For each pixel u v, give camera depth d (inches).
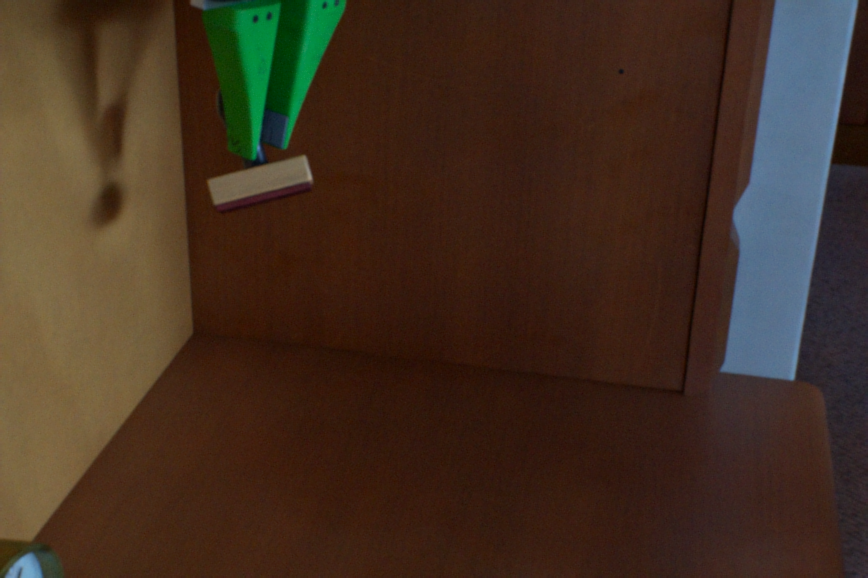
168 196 37.03
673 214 35.68
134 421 35.69
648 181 35.42
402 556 30.83
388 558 30.75
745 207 36.72
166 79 35.99
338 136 36.59
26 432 30.15
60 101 30.03
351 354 39.25
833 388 98.78
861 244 122.20
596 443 35.33
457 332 38.44
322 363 38.73
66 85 30.24
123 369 35.22
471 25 34.57
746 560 31.08
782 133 35.67
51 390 31.15
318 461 34.21
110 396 34.57
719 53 33.66
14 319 29.00
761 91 34.01
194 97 36.93
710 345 36.82
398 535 31.54
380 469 33.96
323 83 36.03
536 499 32.99
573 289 37.16
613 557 31.02
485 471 34.01
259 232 38.31
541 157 35.71
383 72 35.57
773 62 34.94
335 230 37.82
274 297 39.12
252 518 31.98
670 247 36.09
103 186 32.75
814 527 32.31
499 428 35.85
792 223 36.66
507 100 35.23
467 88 35.30
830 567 31.02
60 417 31.79
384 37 35.16
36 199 29.39
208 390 37.21
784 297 37.61
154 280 36.68
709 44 33.61
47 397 30.99
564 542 31.47
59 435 31.85
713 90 34.08
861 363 102.28
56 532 31.33
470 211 36.77
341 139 36.61
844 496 86.49
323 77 35.95
